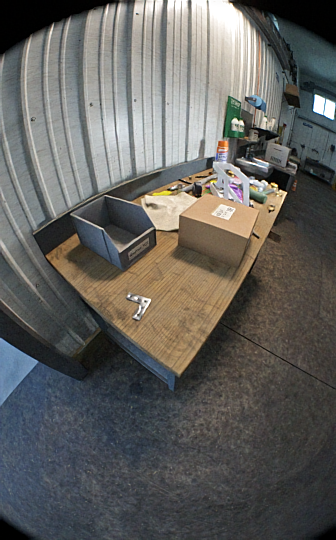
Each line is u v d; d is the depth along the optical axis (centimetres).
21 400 83.8
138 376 107.9
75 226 50.7
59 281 71.3
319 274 169.8
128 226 57.9
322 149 467.7
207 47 35.8
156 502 51.3
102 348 118.9
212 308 41.6
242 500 48.4
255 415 89.5
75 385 99.8
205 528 33.3
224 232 43.9
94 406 92.5
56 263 51.0
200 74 54.8
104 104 40.2
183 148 91.6
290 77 158.9
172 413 93.2
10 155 27.6
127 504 48.1
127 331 37.7
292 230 225.7
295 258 184.8
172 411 94.1
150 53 29.1
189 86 57.6
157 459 73.2
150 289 44.9
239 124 111.5
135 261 50.8
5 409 74.3
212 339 125.4
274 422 84.4
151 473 66.5
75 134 41.6
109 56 22.0
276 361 112.4
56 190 49.8
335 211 325.2
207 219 46.0
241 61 58.6
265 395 97.5
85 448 72.6
